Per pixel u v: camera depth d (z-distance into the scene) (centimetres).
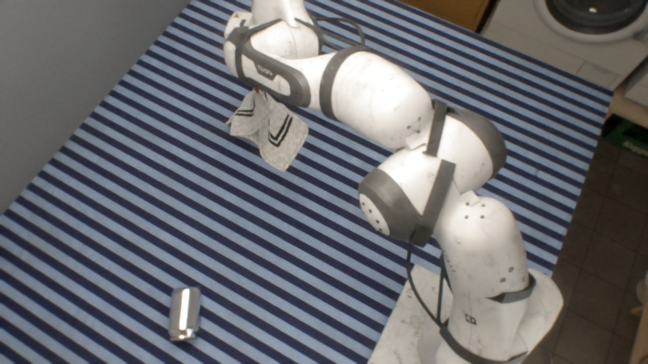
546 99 141.1
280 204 126.1
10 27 101.6
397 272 118.9
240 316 113.9
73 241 121.1
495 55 147.7
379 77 63.9
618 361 194.0
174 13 150.5
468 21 218.1
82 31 120.2
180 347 110.8
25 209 124.5
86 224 123.0
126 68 141.9
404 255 120.7
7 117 111.5
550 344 196.6
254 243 121.5
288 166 130.7
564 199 127.7
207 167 130.3
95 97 135.6
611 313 202.1
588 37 186.3
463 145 62.8
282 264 119.3
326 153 132.6
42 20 108.1
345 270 118.9
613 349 196.0
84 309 114.1
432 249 121.5
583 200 223.9
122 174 129.1
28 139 120.4
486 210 61.2
